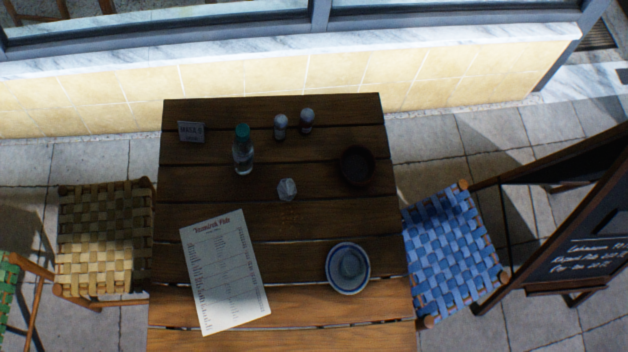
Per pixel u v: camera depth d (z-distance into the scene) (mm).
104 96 1656
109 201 1306
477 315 1323
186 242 934
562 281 1101
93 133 1899
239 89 1635
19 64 1505
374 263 863
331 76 1576
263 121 1070
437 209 1172
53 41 1470
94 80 1567
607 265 1025
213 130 1082
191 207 977
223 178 1005
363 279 837
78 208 1301
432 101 1740
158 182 1017
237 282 878
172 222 963
